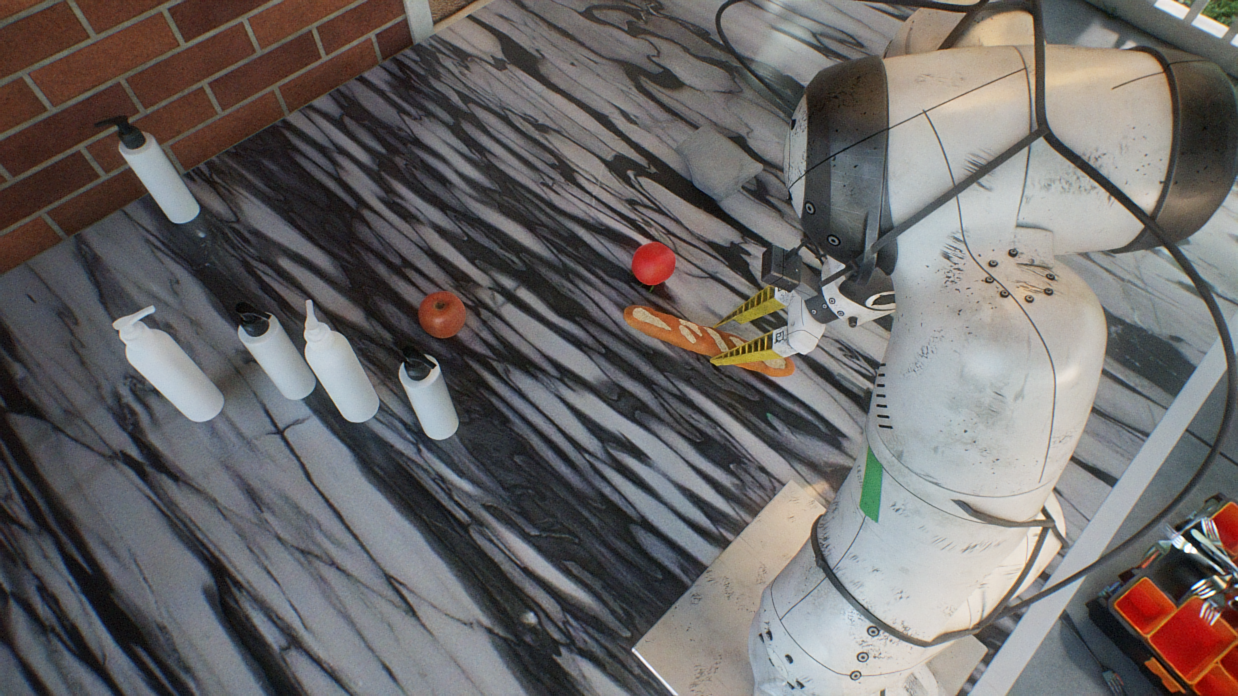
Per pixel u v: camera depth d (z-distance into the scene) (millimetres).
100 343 1072
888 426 434
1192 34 2566
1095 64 372
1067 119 363
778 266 895
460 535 950
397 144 1279
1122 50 386
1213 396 1936
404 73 1366
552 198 1229
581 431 1025
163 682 857
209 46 1217
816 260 1181
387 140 1283
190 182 1224
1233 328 1142
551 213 1213
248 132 1363
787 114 1341
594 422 1032
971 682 880
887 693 765
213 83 1260
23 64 1047
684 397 1055
